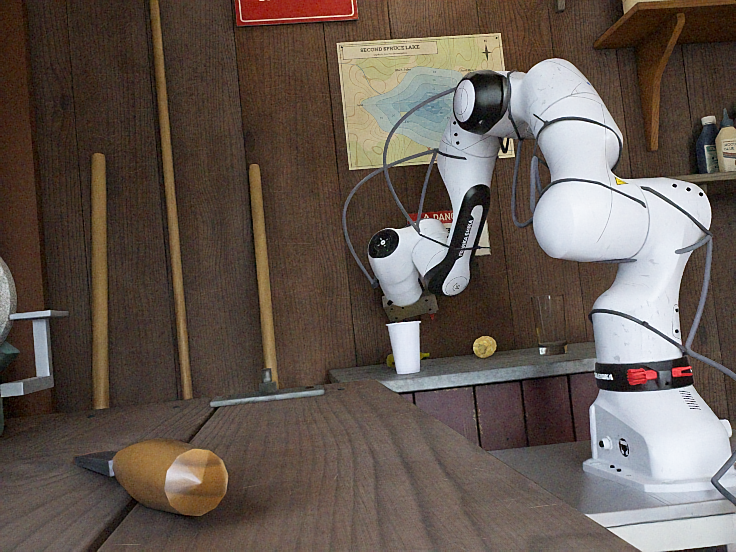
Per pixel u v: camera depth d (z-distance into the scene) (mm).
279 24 1783
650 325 933
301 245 1751
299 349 1733
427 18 1822
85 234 1702
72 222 1701
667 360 931
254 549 254
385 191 1781
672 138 1865
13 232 1647
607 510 783
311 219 1758
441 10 1827
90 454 465
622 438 919
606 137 1007
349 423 535
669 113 1869
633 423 895
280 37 1781
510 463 1059
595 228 925
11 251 1644
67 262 1694
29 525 322
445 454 386
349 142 1778
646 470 871
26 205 1654
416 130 1797
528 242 1808
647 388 915
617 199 937
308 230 1755
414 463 371
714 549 1549
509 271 1798
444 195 1795
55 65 1722
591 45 1860
